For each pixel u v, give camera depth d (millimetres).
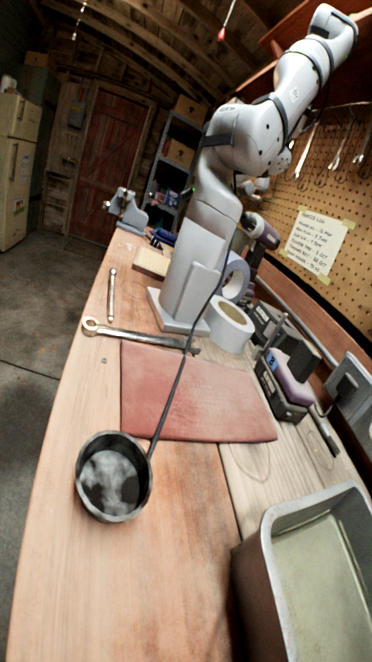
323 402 407
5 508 608
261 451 236
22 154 1650
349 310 376
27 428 909
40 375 1173
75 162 2385
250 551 109
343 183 401
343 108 372
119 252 555
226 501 172
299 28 386
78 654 58
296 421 299
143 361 259
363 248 347
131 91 2115
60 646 57
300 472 228
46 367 1237
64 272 2199
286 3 462
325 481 227
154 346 311
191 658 70
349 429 325
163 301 373
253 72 998
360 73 245
